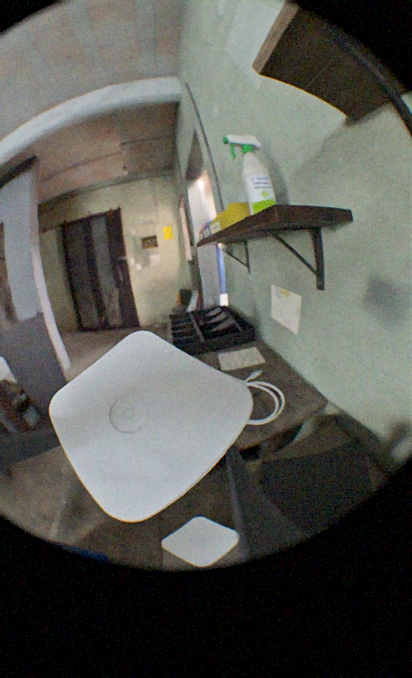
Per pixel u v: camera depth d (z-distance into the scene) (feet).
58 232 9.232
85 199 9.100
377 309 0.448
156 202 9.328
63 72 1.478
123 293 9.584
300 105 0.536
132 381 0.221
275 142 0.987
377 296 0.453
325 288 0.885
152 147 6.734
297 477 0.249
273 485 0.268
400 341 0.258
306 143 0.691
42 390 2.761
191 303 6.676
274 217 0.561
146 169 8.903
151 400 0.189
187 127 3.496
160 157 7.800
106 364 0.258
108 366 0.254
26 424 2.016
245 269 2.284
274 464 0.401
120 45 1.215
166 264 9.730
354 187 0.484
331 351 0.796
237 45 0.505
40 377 2.936
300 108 0.554
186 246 9.184
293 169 0.930
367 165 0.340
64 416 0.168
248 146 1.051
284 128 0.809
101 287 9.609
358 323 0.583
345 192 0.561
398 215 0.259
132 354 0.270
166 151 7.283
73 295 9.478
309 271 1.042
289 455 0.470
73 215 9.171
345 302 0.701
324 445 0.396
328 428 0.503
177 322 2.817
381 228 0.384
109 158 6.872
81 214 9.194
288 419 0.728
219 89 1.340
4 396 1.869
